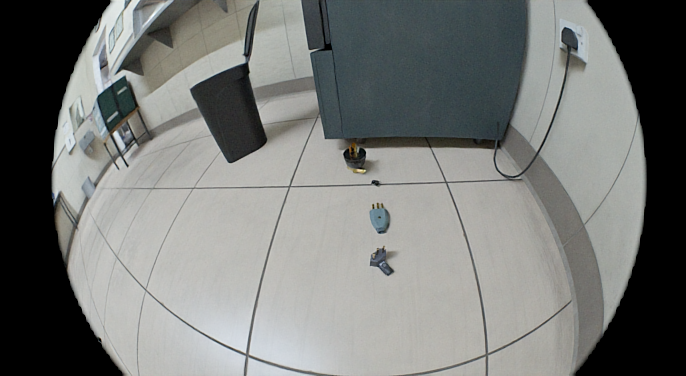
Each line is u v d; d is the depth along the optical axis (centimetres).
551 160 28.0
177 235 36.4
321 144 59.6
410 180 44.7
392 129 48.3
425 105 42.5
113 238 31.7
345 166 50.5
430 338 19.9
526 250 25.9
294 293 27.6
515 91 34.3
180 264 30.1
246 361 17.3
